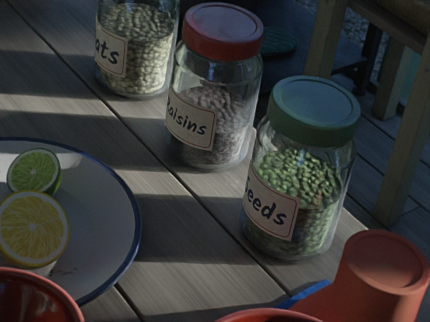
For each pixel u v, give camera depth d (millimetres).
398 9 1889
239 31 665
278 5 2559
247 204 637
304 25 2479
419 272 510
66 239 589
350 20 3251
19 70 797
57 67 811
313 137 575
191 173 710
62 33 864
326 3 1941
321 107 593
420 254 521
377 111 2356
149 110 776
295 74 2243
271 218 617
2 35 844
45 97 768
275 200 607
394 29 1863
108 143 726
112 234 623
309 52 2037
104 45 760
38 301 462
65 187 666
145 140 738
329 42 1992
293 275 630
